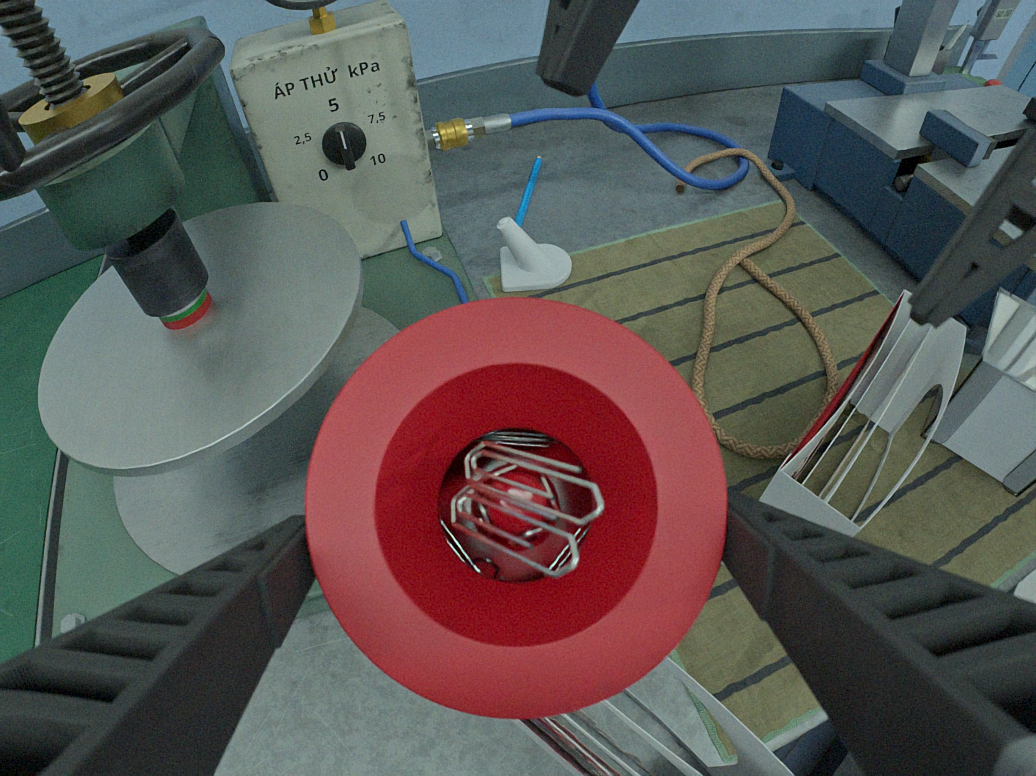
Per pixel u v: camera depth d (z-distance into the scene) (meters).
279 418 0.384
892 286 0.492
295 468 0.357
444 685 0.087
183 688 0.053
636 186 0.612
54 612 0.308
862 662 0.053
